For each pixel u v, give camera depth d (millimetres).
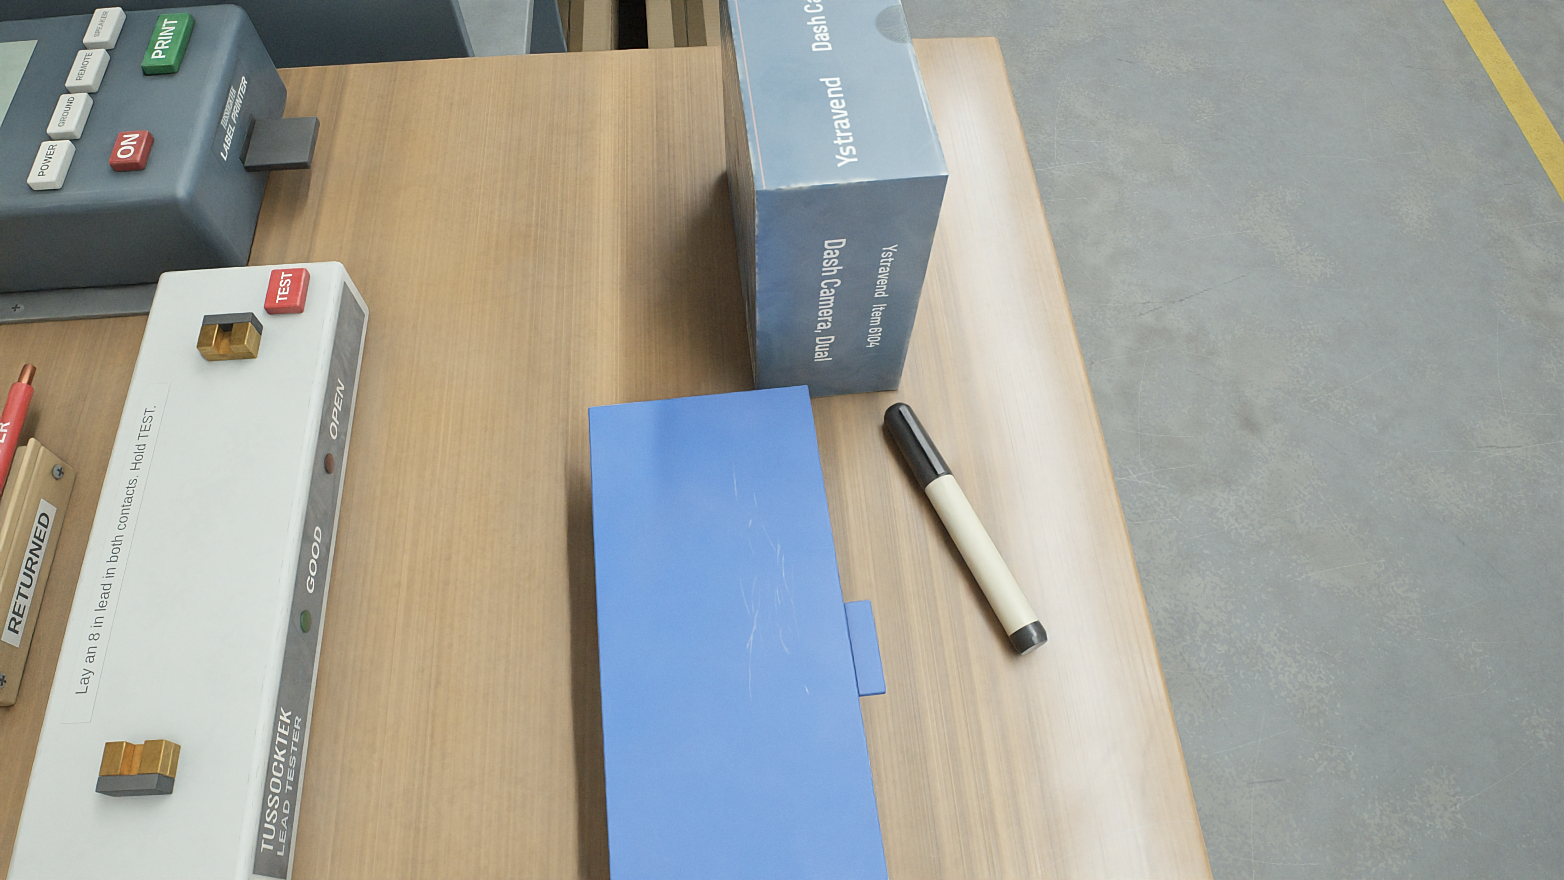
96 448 492
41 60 520
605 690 394
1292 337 1625
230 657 398
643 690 394
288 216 565
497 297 539
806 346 468
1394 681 1352
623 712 390
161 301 481
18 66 517
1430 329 1638
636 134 598
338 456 475
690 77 622
